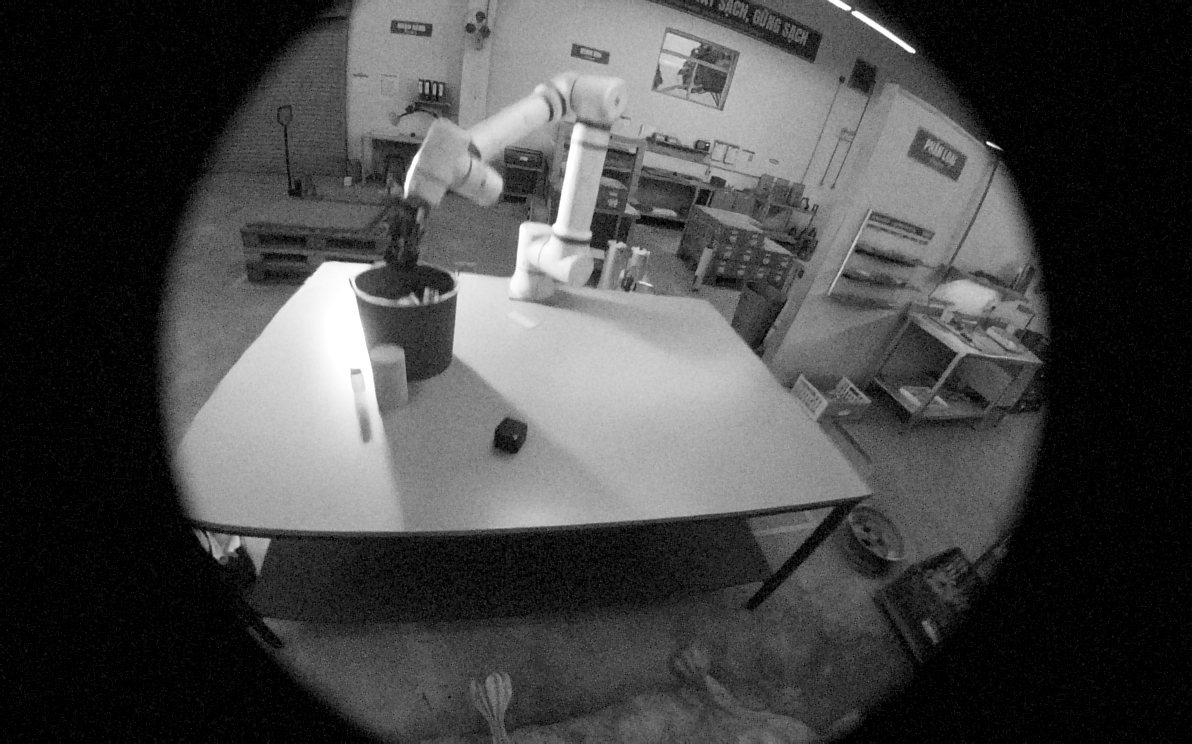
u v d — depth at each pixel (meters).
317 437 0.889
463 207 5.527
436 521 0.794
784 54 6.139
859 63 6.569
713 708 0.872
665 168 6.967
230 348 2.172
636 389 1.332
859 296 2.759
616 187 3.613
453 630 1.298
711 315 2.002
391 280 1.174
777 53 6.114
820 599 1.673
